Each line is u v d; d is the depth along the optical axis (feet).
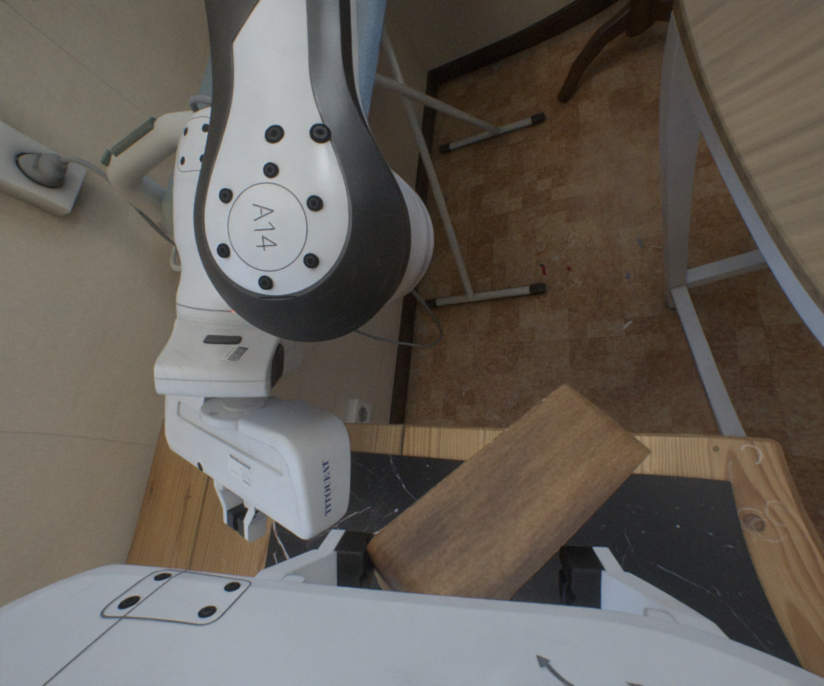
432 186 3.757
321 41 0.554
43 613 0.308
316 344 3.378
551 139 4.497
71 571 1.939
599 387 3.505
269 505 0.984
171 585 0.323
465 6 4.738
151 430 2.256
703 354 2.806
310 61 0.554
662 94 1.694
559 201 4.224
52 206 1.887
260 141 0.553
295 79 0.556
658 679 0.248
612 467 0.472
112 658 0.264
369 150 0.568
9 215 1.849
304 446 0.892
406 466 1.415
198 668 0.249
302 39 0.556
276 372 0.900
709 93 1.273
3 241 1.824
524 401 3.789
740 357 3.064
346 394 3.654
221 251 0.570
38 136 1.961
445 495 0.460
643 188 3.819
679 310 2.964
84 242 2.044
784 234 1.067
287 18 0.556
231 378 0.796
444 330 4.452
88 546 1.983
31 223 1.894
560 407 0.523
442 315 4.524
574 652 0.257
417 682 0.235
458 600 0.310
